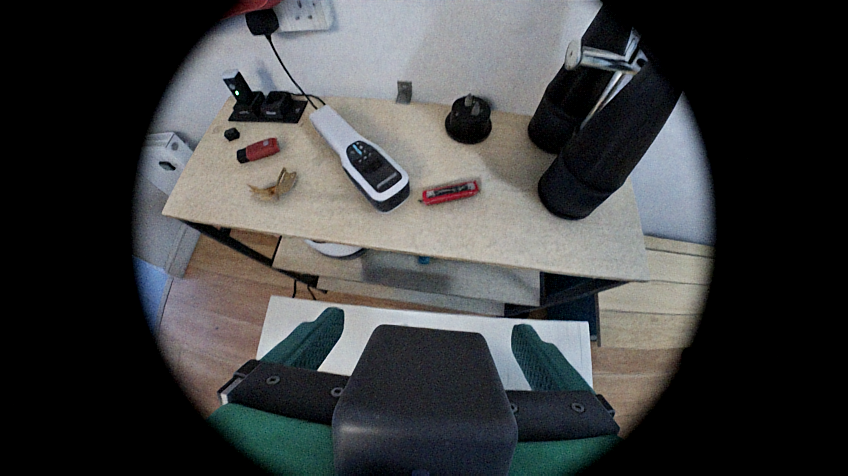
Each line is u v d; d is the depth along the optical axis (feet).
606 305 2.464
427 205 1.357
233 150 1.528
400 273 2.470
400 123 1.591
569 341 1.269
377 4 1.191
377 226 1.309
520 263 1.228
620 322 2.391
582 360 1.228
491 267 2.490
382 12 1.228
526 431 0.195
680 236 2.860
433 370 0.169
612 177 0.974
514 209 1.345
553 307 3.521
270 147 1.439
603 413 0.209
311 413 0.199
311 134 1.564
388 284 2.428
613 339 2.328
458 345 0.204
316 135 1.560
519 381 1.199
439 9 1.183
